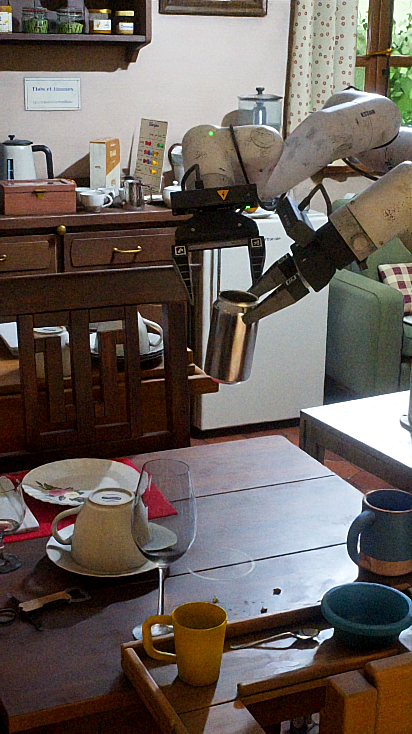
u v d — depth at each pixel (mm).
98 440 2039
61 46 4067
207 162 1589
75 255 3747
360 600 1369
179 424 2094
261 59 4406
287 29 4415
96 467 1845
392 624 1274
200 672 1210
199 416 4112
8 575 1500
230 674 1243
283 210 1436
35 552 1569
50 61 4066
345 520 1690
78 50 4096
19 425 2117
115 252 3791
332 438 2095
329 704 854
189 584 1482
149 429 2235
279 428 4278
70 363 2011
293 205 1423
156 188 4111
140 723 1301
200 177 1534
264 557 1564
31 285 1941
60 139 4163
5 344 2384
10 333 2376
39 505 1723
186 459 1929
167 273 2039
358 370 4142
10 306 1928
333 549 1592
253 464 1911
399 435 2044
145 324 2288
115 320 2016
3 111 4047
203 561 1549
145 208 3857
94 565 1492
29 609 1391
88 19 4067
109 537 1484
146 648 1233
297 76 4354
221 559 1556
